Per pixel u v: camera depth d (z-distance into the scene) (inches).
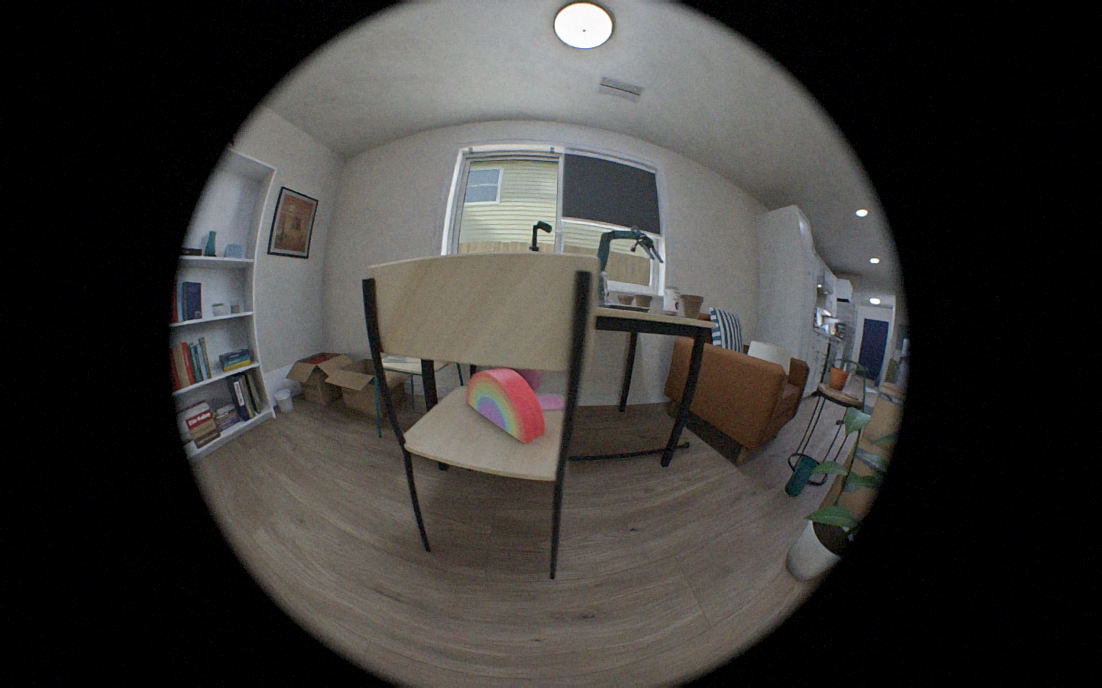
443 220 50.62
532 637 6.59
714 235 53.26
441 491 26.49
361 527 14.65
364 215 47.99
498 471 13.46
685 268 55.69
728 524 15.68
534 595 11.85
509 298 10.43
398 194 47.71
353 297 53.56
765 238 47.95
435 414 20.07
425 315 11.14
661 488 27.76
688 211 51.67
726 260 55.10
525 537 20.38
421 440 15.39
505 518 23.43
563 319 10.50
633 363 55.41
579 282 9.15
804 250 30.75
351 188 44.62
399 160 44.52
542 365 11.38
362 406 42.30
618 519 22.86
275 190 17.43
